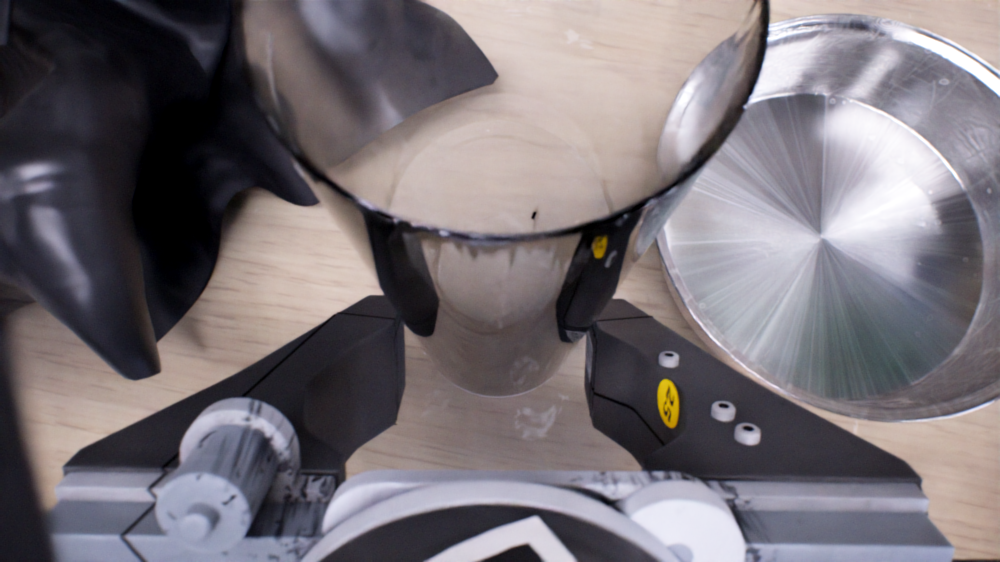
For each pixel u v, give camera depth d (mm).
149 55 199
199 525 91
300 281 236
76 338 231
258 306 234
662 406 146
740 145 238
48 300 169
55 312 171
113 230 173
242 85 251
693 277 225
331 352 151
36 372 228
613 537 79
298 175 241
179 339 231
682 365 148
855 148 238
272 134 247
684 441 121
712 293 224
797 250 228
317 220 242
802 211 231
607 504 90
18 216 165
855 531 104
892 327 221
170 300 231
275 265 238
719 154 237
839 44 224
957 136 229
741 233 229
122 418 224
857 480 111
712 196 233
